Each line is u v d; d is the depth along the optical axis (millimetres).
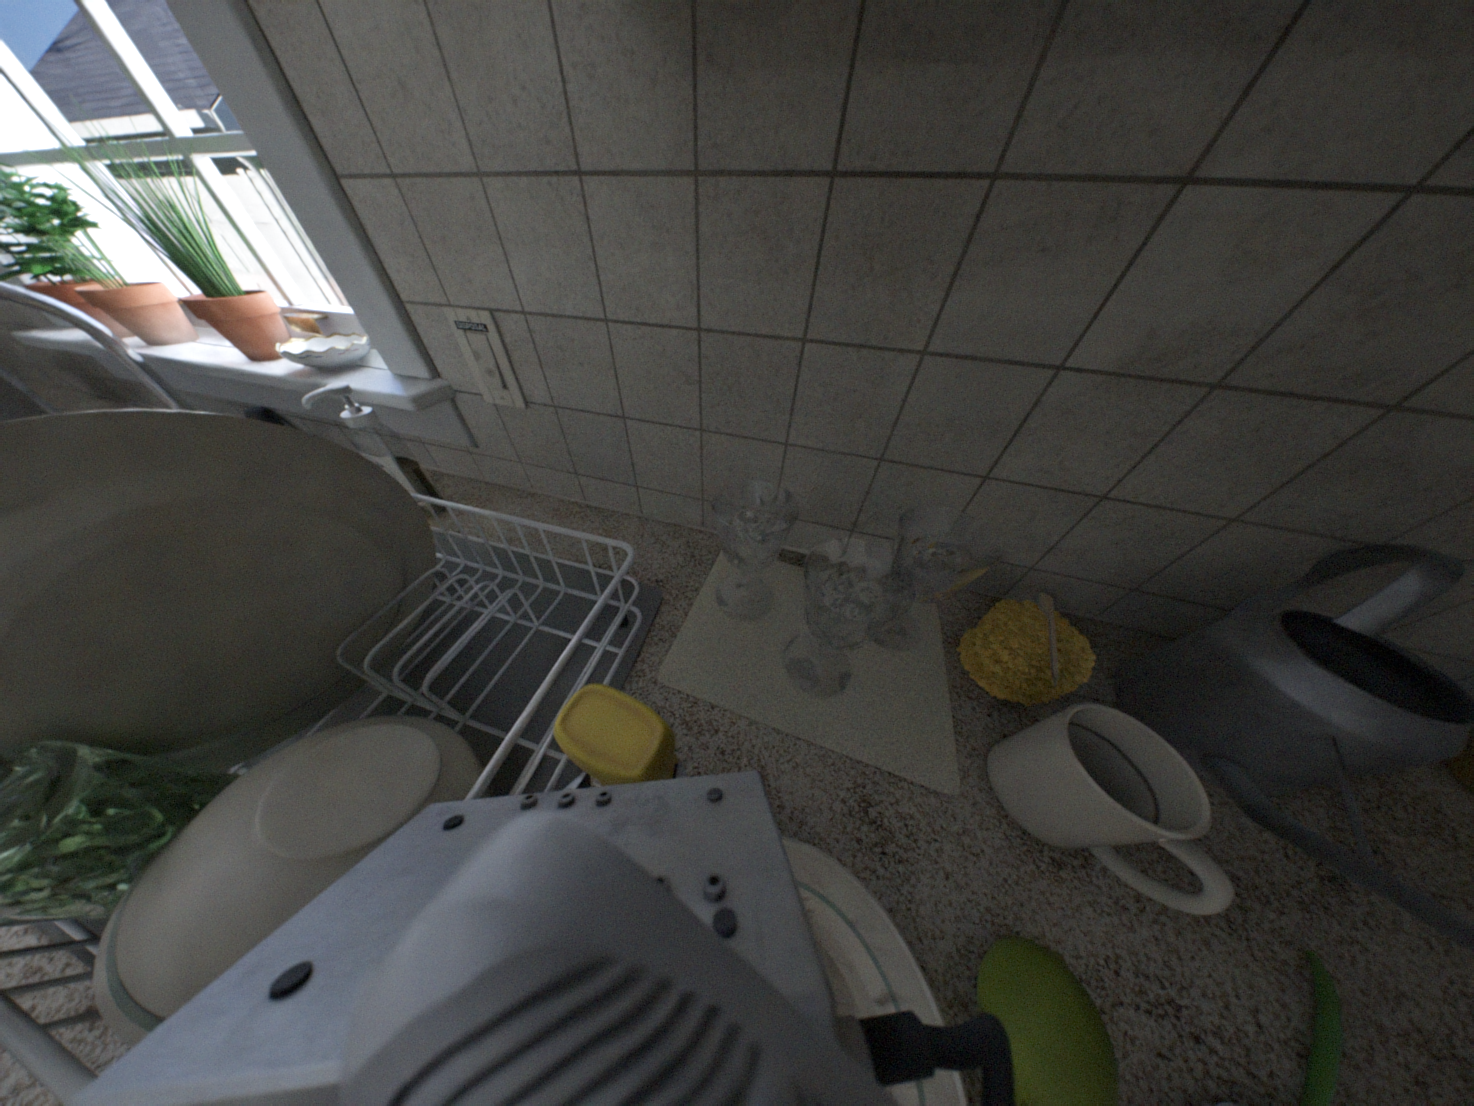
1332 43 162
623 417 434
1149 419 282
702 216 278
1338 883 255
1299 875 258
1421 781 306
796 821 275
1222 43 170
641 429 439
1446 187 177
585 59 238
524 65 248
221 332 490
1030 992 181
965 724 332
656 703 338
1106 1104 157
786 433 385
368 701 327
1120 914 241
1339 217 193
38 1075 114
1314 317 221
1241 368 246
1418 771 312
